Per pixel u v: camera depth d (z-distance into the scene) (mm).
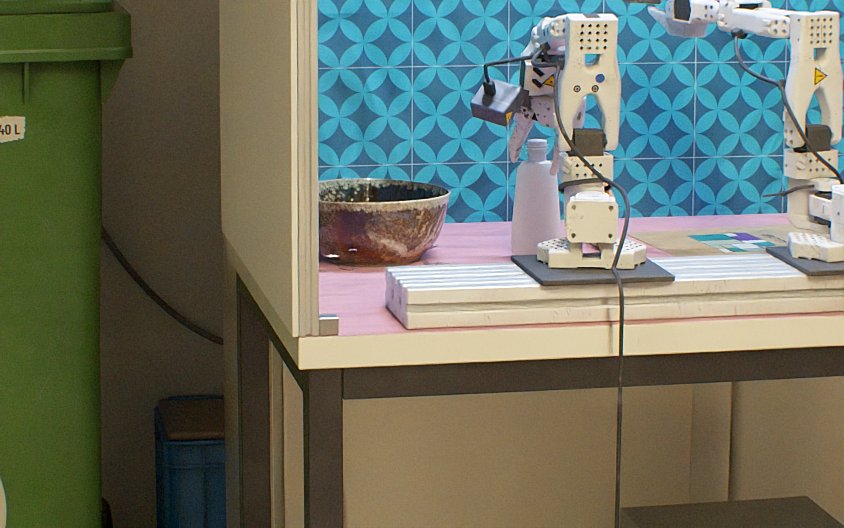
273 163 2445
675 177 3025
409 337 2373
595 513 3147
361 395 2385
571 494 3136
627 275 2417
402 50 2930
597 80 2483
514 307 2407
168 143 3849
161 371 3915
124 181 3848
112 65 3306
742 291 2443
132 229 3865
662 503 3165
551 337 2400
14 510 3401
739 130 3030
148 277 3883
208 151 3862
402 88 2939
